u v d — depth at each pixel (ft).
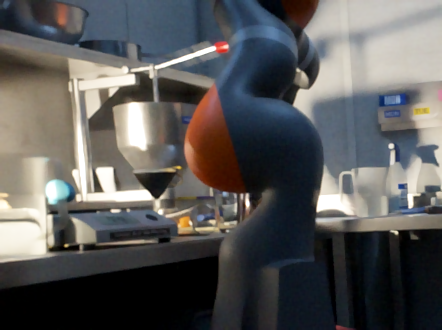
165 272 9.037
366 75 9.116
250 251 4.309
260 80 4.619
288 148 4.311
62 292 7.524
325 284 4.319
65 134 7.623
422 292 9.105
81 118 7.244
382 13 8.990
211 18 9.738
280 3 5.100
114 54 7.352
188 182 9.515
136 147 6.695
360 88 9.154
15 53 6.580
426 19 8.822
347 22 9.134
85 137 7.269
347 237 7.501
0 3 6.072
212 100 4.425
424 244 9.048
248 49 4.640
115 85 7.095
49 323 7.358
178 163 6.893
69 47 6.535
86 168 7.280
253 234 4.328
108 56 6.983
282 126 4.308
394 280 8.937
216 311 4.419
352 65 9.164
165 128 6.694
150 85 8.604
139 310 7.096
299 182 4.362
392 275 8.940
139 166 6.835
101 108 8.112
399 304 8.941
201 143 4.302
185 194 9.449
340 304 7.490
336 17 9.182
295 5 5.149
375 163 9.168
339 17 9.169
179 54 9.419
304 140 4.367
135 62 7.330
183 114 6.795
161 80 8.317
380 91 9.061
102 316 7.187
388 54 9.006
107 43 7.319
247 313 4.300
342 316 7.493
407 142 9.016
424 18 8.829
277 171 4.324
